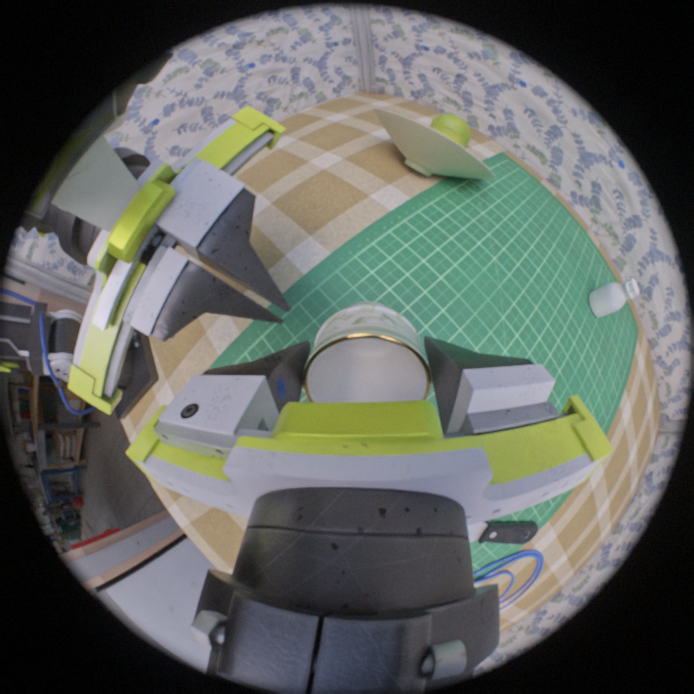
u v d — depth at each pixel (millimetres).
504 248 207
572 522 141
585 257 189
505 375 65
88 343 60
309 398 127
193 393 74
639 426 129
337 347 169
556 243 199
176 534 484
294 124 289
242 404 67
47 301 358
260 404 75
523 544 144
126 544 237
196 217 72
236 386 76
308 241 237
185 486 54
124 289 68
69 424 823
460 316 205
